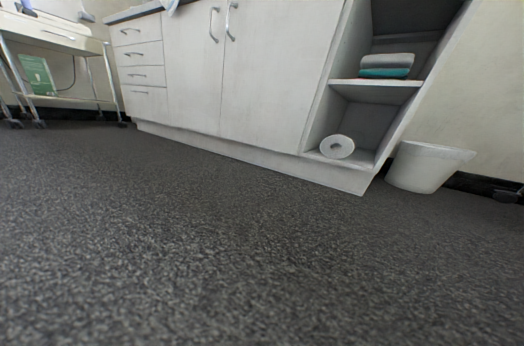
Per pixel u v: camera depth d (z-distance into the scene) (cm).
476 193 87.9
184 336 21.2
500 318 28.1
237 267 31.3
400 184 83.4
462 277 35.3
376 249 40.3
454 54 78.4
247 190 61.7
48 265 27.5
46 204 41.4
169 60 91.7
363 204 62.1
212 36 69.9
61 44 102.8
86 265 28.2
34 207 39.9
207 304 24.9
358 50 72.8
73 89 146.4
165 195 51.8
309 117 65.1
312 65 57.1
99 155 77.4
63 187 49.3
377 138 100.6
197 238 36.8
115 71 162.6
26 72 103.0
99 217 39.3
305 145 70.2
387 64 61.0
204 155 97.6
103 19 107.1
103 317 22.0
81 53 123.3
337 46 53.4
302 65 58.6
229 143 97.6
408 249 41.6
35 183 49.5
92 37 111.9
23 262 27.5
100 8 139.5
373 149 103.5
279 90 65.7
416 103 48.4
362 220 51.7
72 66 140.7
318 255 36.3
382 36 80.3
